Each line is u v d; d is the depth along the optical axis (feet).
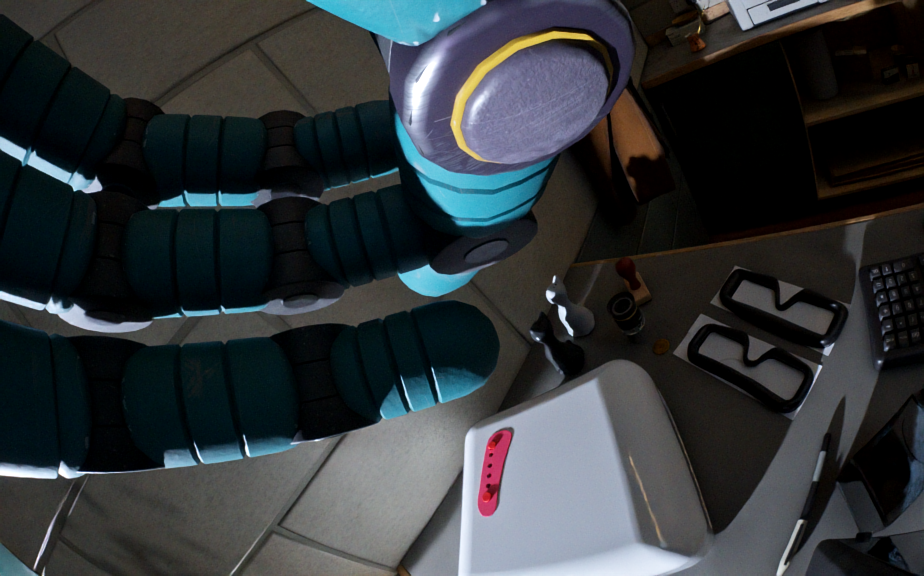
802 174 3.150
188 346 0.200
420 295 1.573
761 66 2.733
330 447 1.219
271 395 0.200
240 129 0.292
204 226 0.232
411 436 1.421
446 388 0.243
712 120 3.629
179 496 0.808
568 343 1.583
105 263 0.174
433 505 1.408
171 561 0.675
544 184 0.247
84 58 0.777
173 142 0.249
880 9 1.520
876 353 0.497
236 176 0.293
